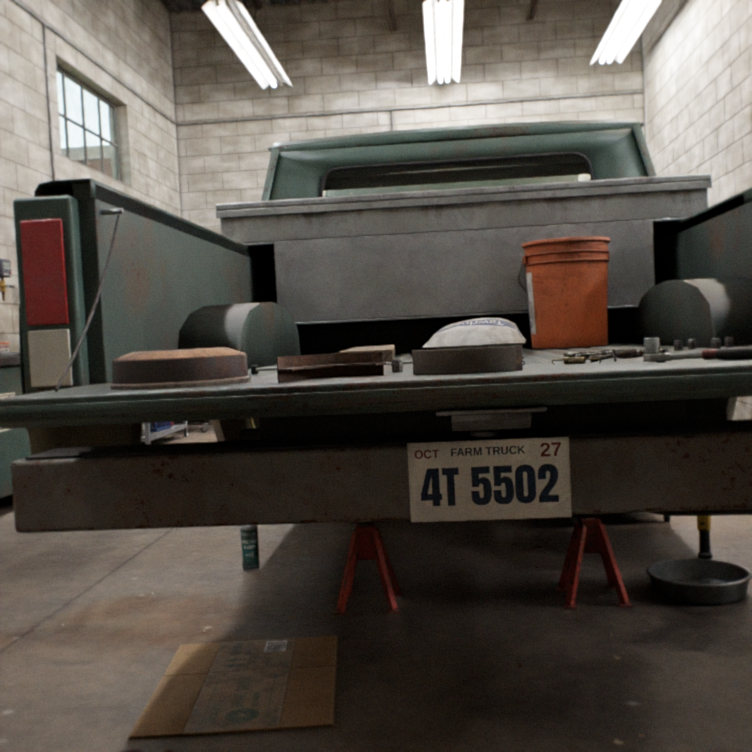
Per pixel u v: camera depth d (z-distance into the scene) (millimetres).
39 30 6838
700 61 7735
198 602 3026
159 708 2134
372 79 10093
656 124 9388
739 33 6721
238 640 2618
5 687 2340
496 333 2592
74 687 2316
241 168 10254
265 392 1439
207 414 1459
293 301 3363
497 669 2294
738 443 1633
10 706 2212
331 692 2179
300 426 1864
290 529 4122
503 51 9970
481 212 3295
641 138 3825
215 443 1821
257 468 1702
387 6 9309
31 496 1738
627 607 2742
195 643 2611
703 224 2964
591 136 3859
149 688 2283
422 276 3322
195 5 10111
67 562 3695
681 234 3242
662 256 3539
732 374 1378
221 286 2943
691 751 1805
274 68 9181
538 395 1407
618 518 4006
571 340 2996
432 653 2432
